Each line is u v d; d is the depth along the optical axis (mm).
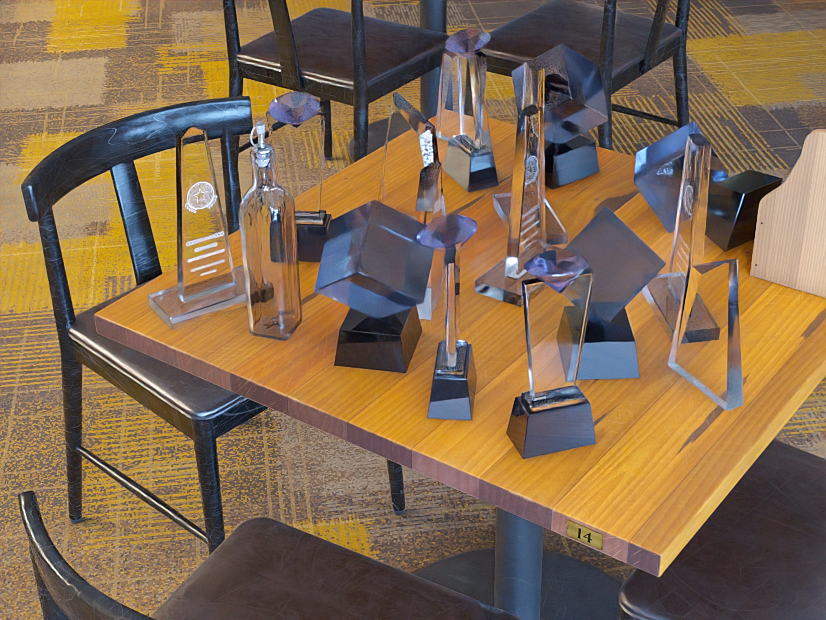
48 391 3023
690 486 1538
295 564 1846
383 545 2575
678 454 1588
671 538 1465
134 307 1885
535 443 1579
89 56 4743
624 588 1807
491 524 2621
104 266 3493
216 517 2259
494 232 2053
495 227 2066
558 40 3502
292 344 1799
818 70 4532
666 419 1646
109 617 1379
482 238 2038
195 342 1807
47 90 4489
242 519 2645
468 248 2012
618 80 3377
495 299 1888
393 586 1808
